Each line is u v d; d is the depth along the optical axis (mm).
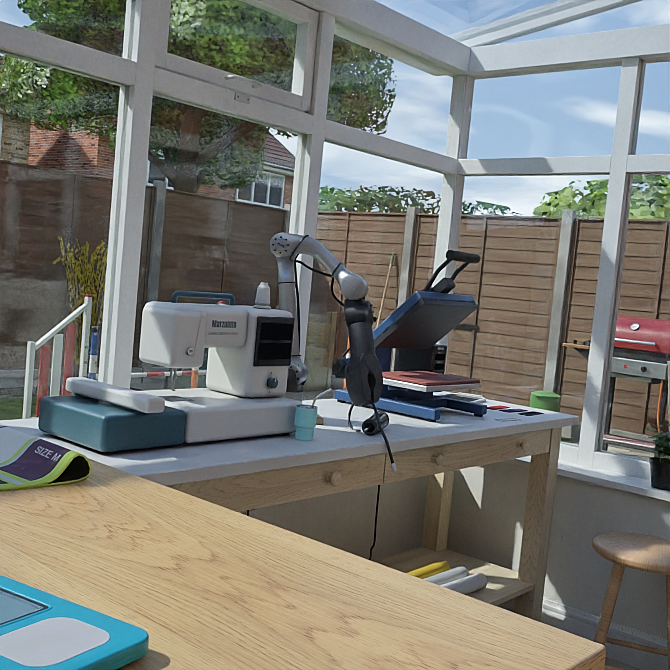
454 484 3355
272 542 931
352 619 740
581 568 3009
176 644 659
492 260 8068
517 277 7899
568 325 7564
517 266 7900
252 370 2052
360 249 9115
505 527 3207
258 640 680
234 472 1758
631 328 6448
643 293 7132
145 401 1715
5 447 1170
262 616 729
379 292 8943
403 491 3263
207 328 1955
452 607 790
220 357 2111
